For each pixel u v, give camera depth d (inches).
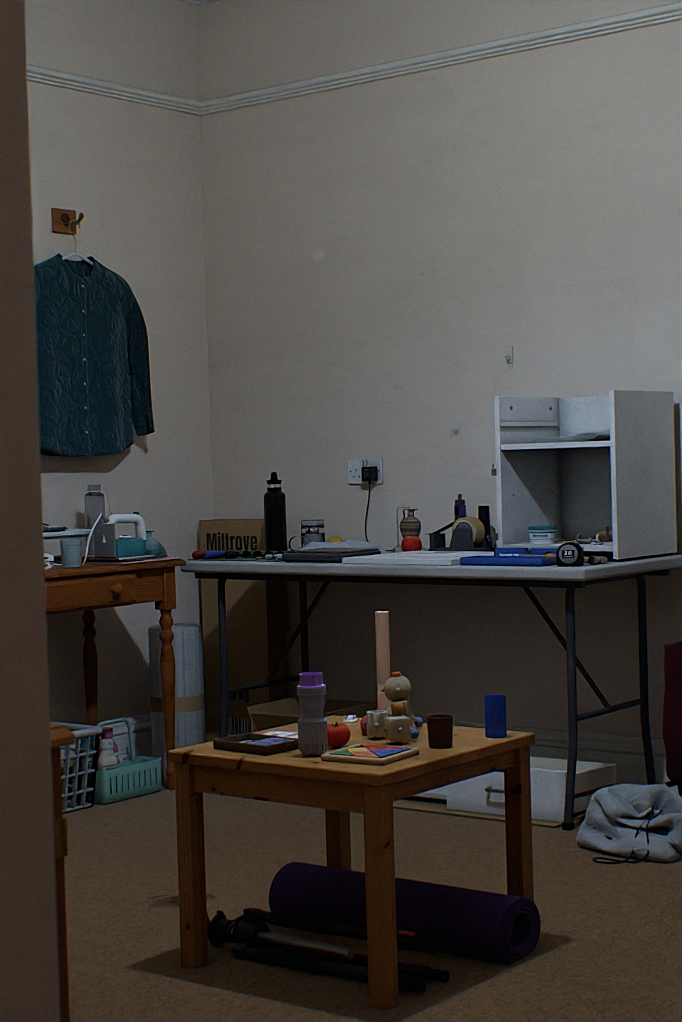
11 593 64.43
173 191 241.59
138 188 236.14
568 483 208.23
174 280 241.69
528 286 213.45
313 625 237.19
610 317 206.55
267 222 239.14
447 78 219.54
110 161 231.98
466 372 219.71
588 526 206.74
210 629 241.50
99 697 230.09
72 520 226.35
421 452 224.62
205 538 241.31
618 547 189.55
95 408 225.07
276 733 146.66
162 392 239.73
